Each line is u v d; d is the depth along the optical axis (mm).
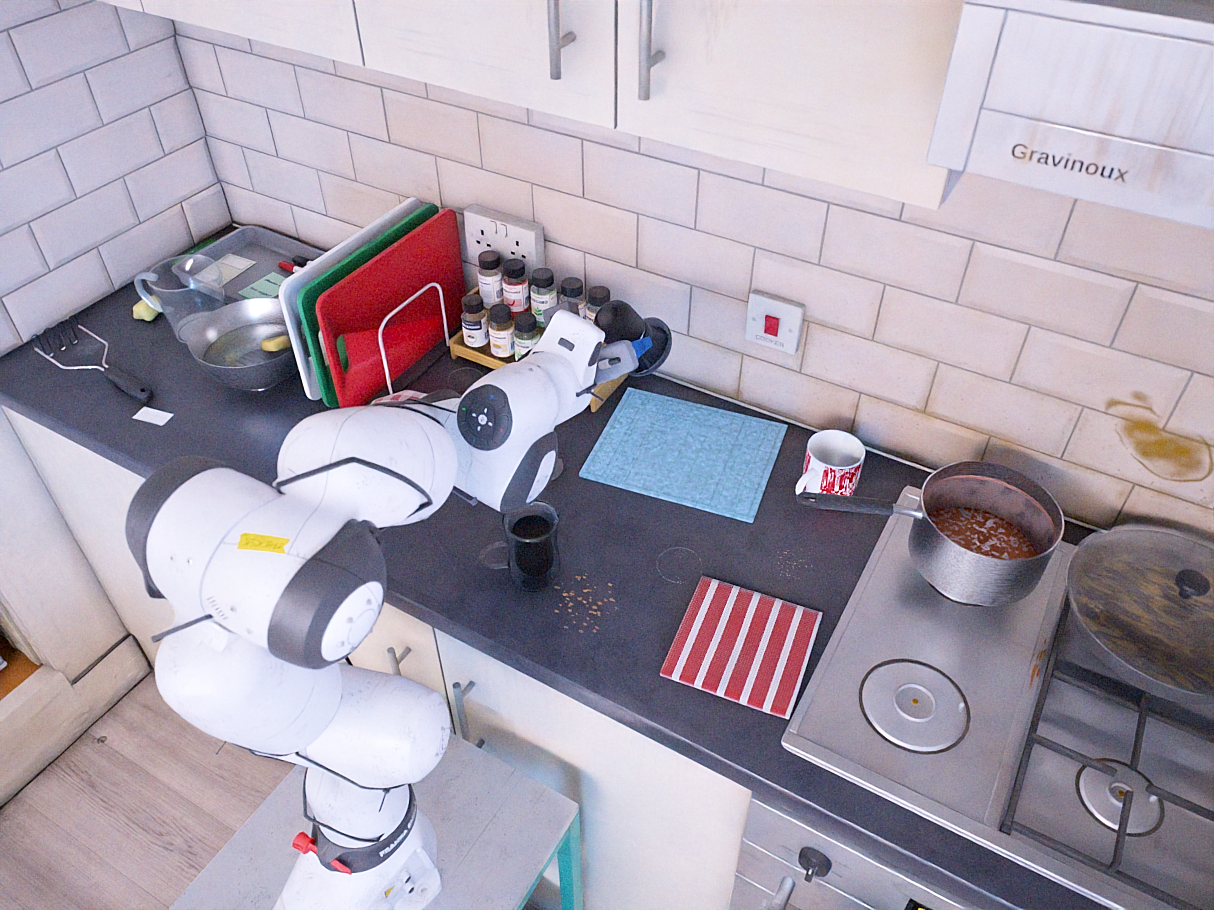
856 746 1137
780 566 1348
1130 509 1355
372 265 1495
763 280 1440
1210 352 1168
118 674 2190
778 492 1457
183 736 2152
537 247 1606
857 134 885
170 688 743
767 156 945
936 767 1117
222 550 708
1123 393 1257
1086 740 1143
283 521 726
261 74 1733
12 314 1694
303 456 766
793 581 1328
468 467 1079
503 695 1373
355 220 1841
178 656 745
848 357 1445
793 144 923
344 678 992
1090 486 1365
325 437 767
